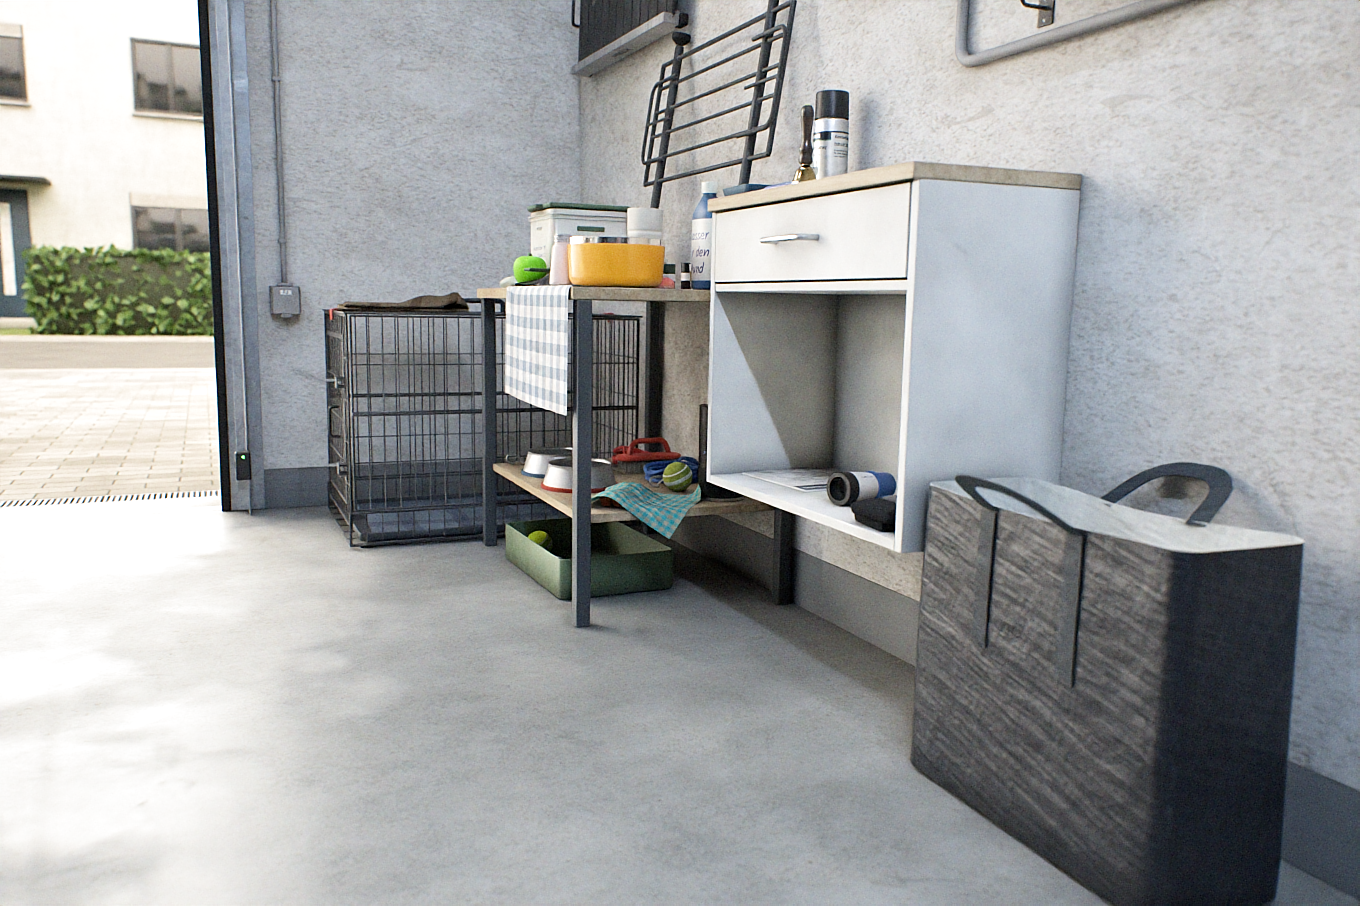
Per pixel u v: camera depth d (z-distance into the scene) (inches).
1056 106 60.09
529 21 130.12
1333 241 45.86
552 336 82.33
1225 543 47.37
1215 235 51.08
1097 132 57.45
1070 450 60.12
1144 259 54.92
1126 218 55.88
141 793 53.79
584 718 64.15
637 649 77.02
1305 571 47.61
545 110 132.37
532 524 104.23
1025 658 49.17
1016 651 49.67
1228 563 41.74
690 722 63.82
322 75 121.62
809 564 86.98
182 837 49.51
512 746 59.97
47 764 56.97
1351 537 45.66
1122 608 43.94
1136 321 55.54
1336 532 46.25
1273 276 48.43
